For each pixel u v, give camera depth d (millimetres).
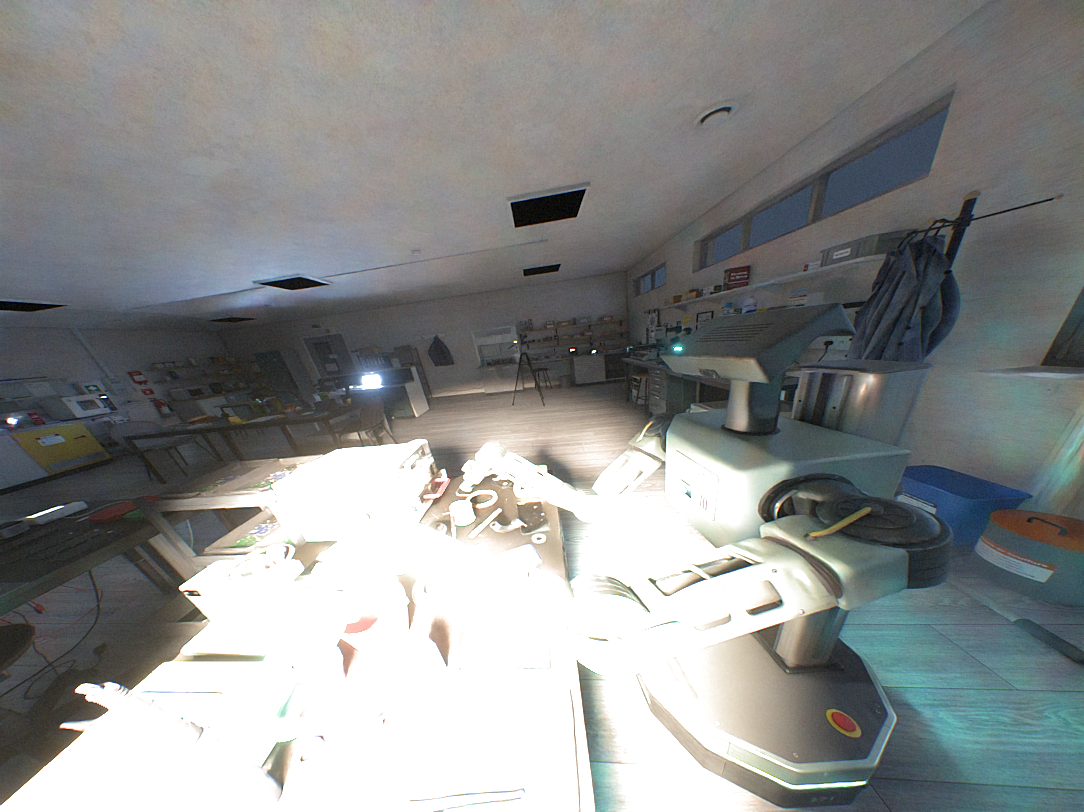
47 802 300
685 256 3500
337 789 329
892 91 1439
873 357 1304
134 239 2134
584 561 1403
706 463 521
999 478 1290
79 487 3472
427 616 533
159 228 2026
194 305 4219
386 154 1567
